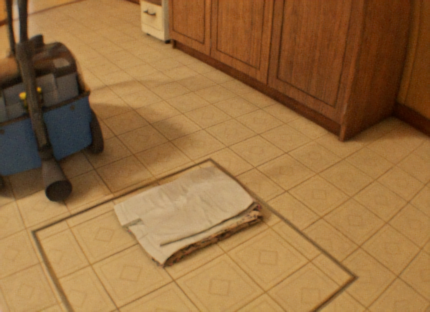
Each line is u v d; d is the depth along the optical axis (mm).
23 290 816
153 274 900
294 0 1317
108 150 1331
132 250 961
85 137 1204
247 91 1746
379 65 1318
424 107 1459
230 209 1058
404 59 1443
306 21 1312
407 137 1463
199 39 1917
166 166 1262
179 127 1468
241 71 1733
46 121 1068
